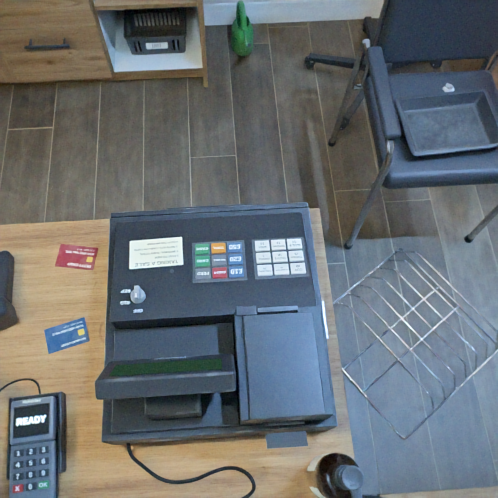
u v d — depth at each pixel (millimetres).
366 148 2161
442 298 1755
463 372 1799
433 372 1798
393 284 1925
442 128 1609
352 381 1777
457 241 1996
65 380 1033
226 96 2262
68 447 984
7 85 2276
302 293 936
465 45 1610
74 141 2163
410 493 1520
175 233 1007
